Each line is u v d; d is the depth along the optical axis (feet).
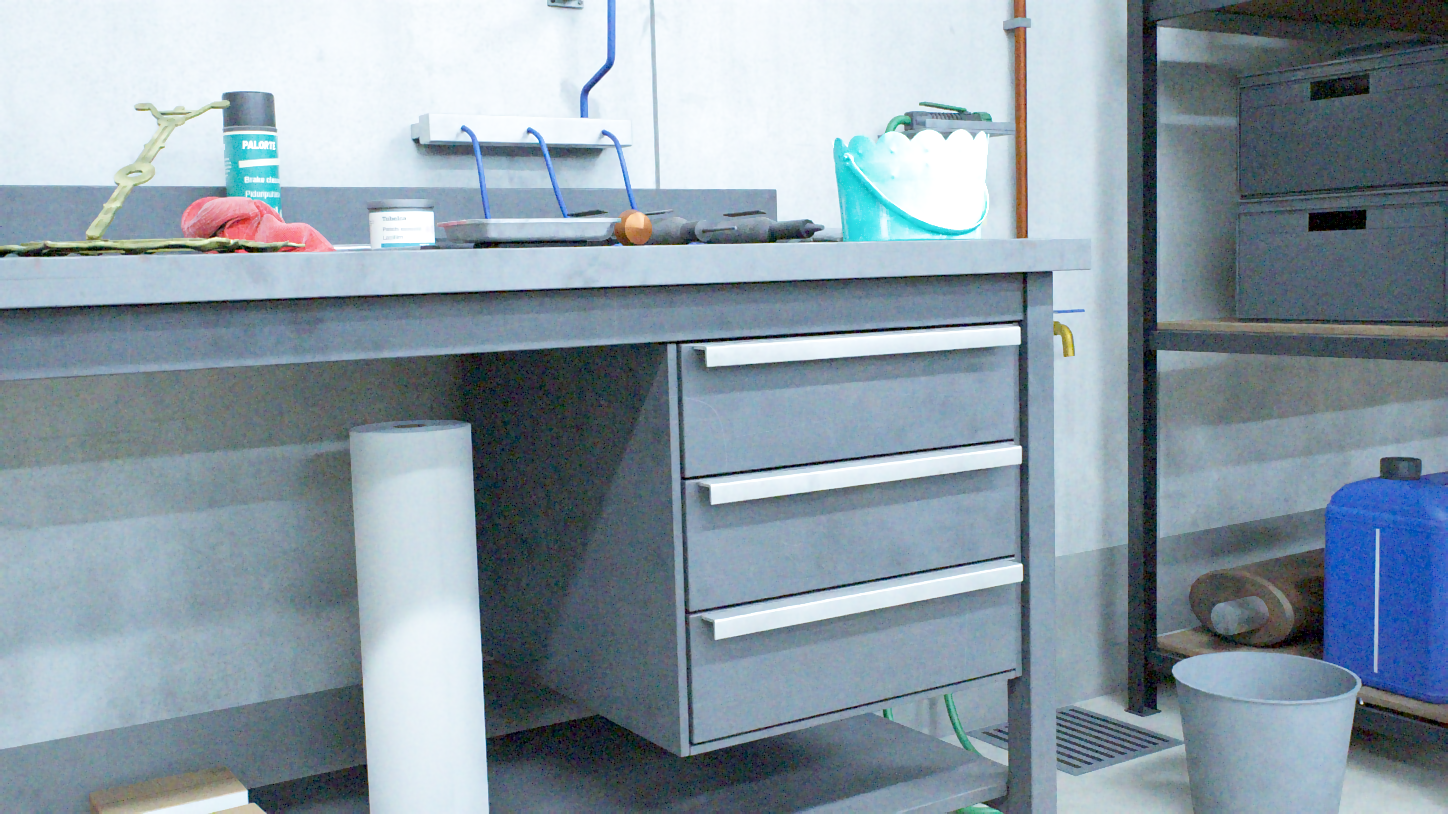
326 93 6.481
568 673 5.863
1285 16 9.320
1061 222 8.991
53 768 6.054
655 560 5.172
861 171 5.525
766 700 5.290
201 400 6.278
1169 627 9.788
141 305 4.041
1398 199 7.625
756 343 5.061
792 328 5.242
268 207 5.377
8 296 3.725
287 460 6.496
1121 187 9.257
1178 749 8.408
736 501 5.161
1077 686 9.344
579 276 4.602
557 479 5.810
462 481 5.523
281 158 6.393
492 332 4.613
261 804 6.137
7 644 5.928
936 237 5.506
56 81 5.887
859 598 5.380
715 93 7.577
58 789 6.070
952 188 5.497
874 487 5.497
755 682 5.258
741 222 6.158
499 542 6.361
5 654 5.926
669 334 4.966
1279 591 8.670
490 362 6.292
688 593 5.085
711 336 5.058
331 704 6.681
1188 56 9.514
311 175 6.470
